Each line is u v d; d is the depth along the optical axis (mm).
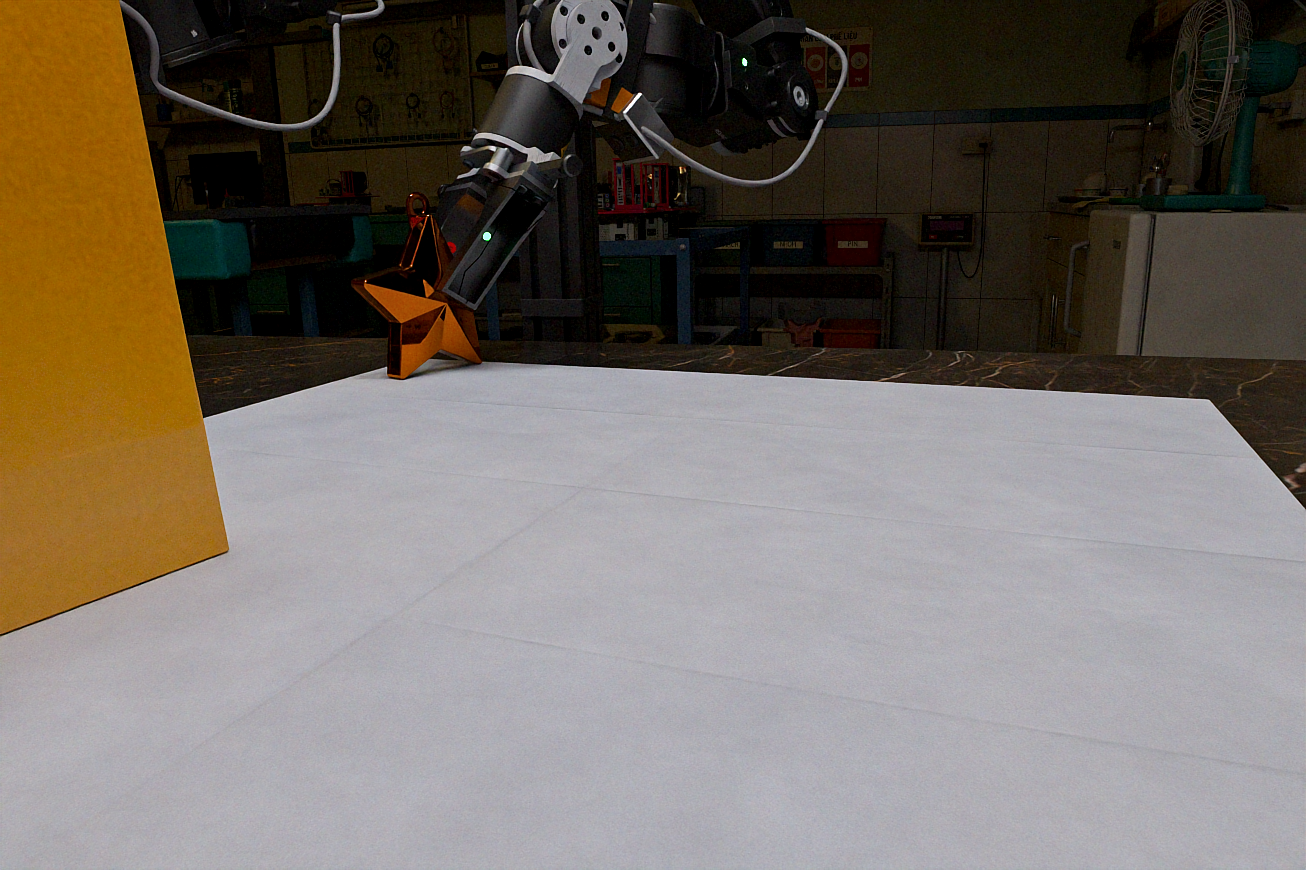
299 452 395
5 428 225
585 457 377
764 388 504
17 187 226
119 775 169
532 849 148
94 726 185
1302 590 235
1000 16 3920
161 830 154
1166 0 3021
